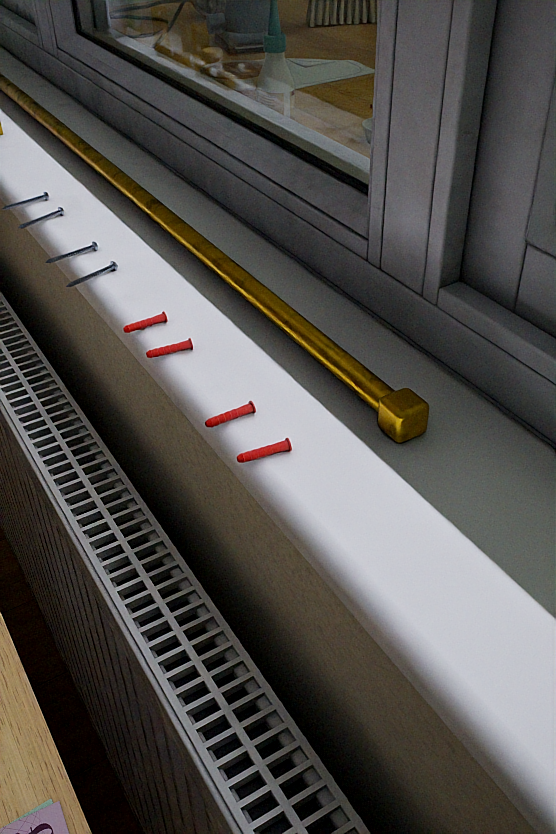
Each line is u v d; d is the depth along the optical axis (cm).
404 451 43.7
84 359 84.9
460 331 48.1
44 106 93.5
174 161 76.9
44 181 75.3
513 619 34.8
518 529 39.0
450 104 42.5
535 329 44.6
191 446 62.3
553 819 28.6
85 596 73.9
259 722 53.2
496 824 39.5
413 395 44.0
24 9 109.3
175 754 58.5
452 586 36.3
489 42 40.8
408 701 43.5
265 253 62.7
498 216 45.1
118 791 125.5
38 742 53.0
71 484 71.3
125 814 122.6
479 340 46.9
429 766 44.0
